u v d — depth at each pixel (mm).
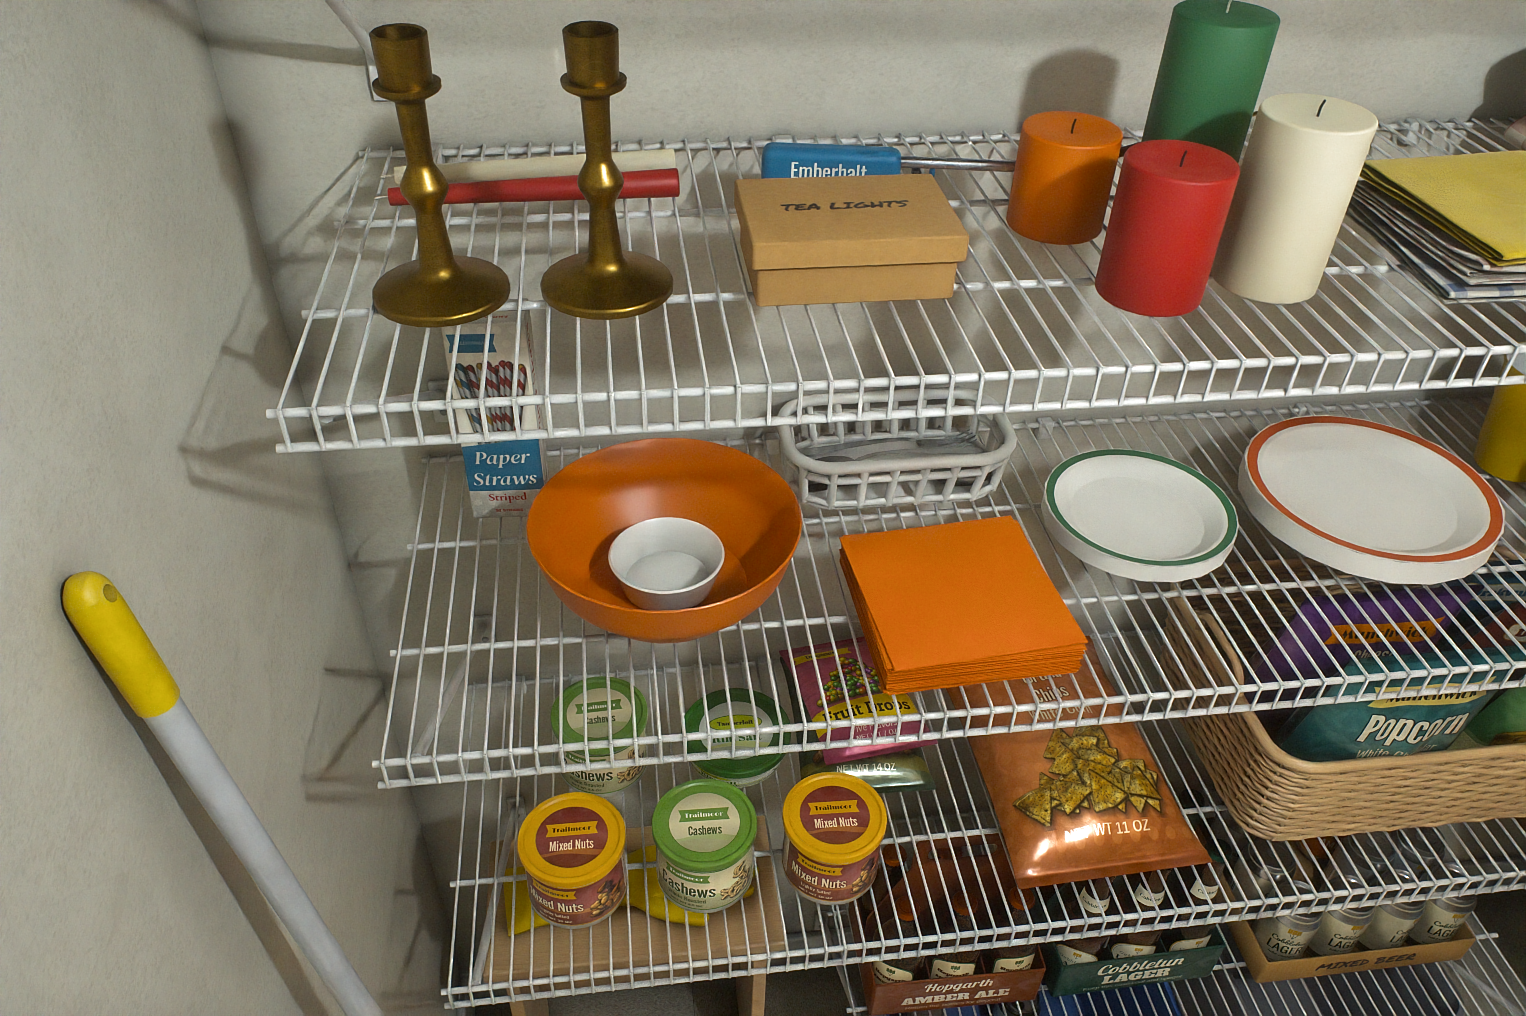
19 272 589
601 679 1269
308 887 1018
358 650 1259
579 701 1245
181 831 748
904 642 922
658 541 1024
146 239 753
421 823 1542
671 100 972
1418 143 1090
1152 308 758
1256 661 1219
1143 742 1262
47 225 621
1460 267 781
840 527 1303
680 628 890
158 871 709
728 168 1016
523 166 898
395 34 670
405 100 664
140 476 720
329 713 1124
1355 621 1125
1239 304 1180
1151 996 1629
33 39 619
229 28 892
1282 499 1076
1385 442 1153
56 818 590
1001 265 1115
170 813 732
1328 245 759
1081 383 1218
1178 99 809
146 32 776
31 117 611
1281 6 989
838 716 1261
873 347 1155
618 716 1230
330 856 1095
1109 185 828
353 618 1245
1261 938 1474
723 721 1292
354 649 1241
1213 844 1366
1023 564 1000
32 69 616
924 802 1662
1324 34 1010
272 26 895
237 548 890
